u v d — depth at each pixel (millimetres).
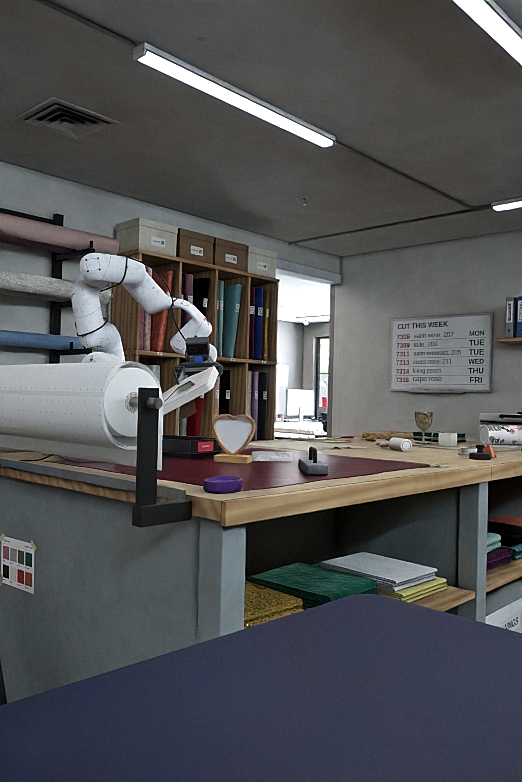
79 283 2112
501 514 3329
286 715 832
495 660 1026
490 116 3126
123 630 1601
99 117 3231
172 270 4527
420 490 1859
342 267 6314
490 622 2343
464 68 2681
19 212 3950
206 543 1371
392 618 1211
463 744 773
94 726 793
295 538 2405
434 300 5649
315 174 3998
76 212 4272
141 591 1557
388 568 2174
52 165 3953
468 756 747
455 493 2263
